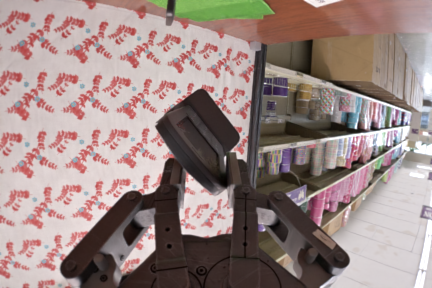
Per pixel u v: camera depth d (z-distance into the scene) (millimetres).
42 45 441
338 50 1929
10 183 407
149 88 714
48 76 471
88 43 541
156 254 79
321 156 2303
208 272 82
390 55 2241
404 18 532
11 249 392
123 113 660
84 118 568
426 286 2212
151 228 773
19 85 410
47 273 474
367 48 1754
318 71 2078
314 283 90
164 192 114
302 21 694
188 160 132
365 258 2982
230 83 969
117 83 631
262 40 972
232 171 144
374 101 3172
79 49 524
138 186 724
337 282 2484
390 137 4810
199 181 136
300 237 107
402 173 7975
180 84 799
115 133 648
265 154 1876
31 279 428
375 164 3818
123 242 94
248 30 840
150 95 721
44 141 483
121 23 602
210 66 882
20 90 415
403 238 3482
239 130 1046
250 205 119
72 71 521
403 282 2367
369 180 3743
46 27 438
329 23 680
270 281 83
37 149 469
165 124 129
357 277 2566
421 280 2283
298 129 2168
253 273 78
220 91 937
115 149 653
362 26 658
